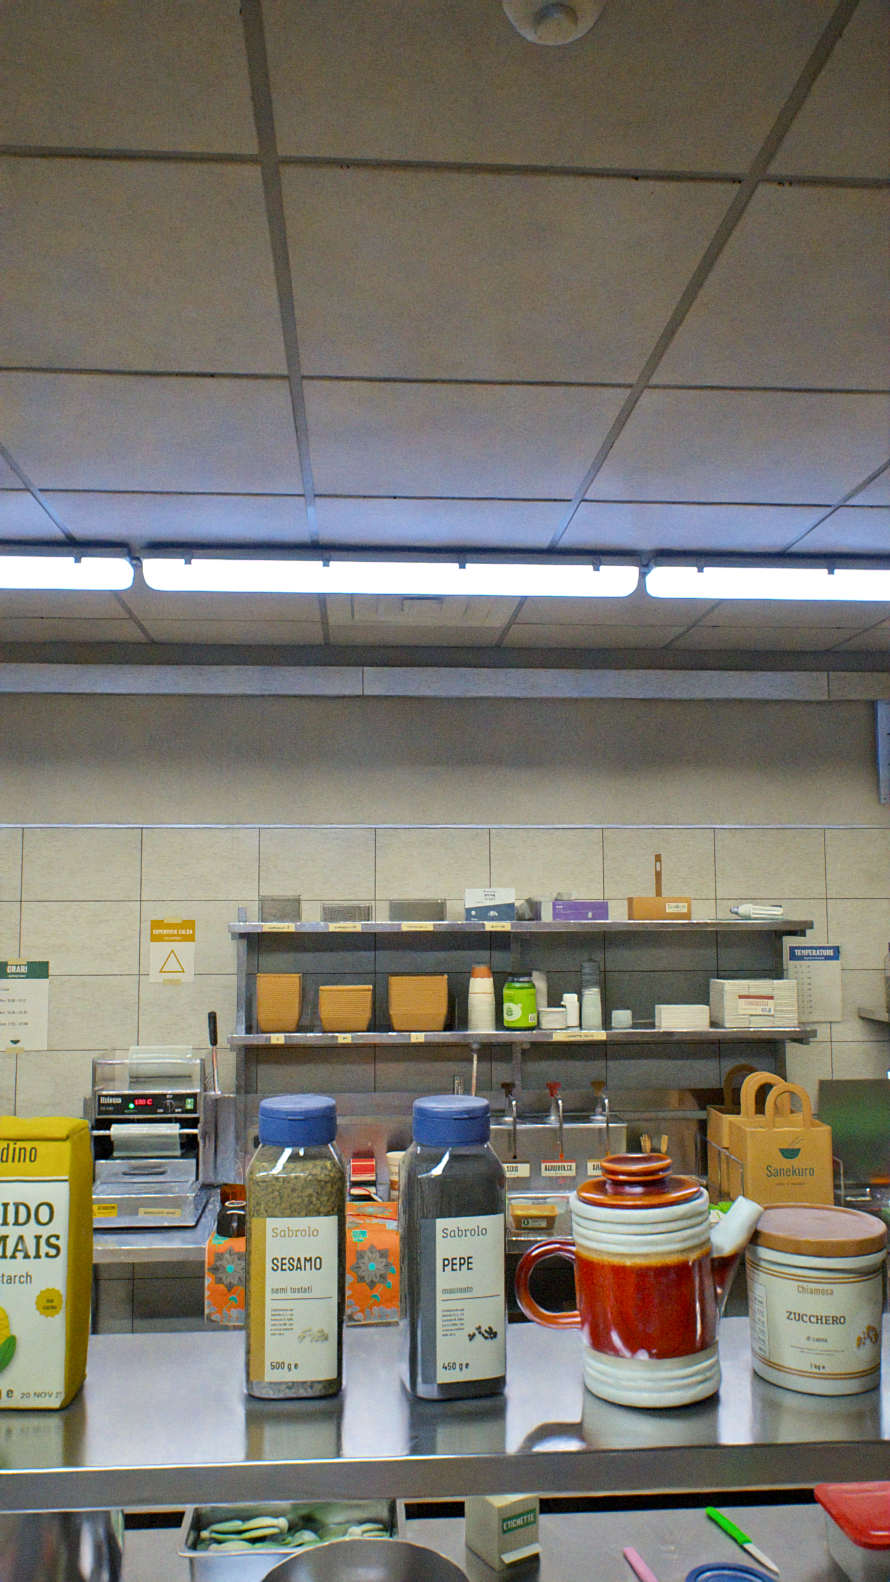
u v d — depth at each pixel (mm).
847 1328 963
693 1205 958
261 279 1718
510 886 4152
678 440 2325
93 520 2803
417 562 3011
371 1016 3816
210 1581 1668
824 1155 3643
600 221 1574
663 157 1438
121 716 4119
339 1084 4052
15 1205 948
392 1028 3820
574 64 1277
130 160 1443
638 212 1553
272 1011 3797
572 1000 3963
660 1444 877
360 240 1617
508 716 4210
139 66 1278
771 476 2524
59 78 1297
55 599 3536
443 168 1467
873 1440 883
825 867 4235
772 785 4251
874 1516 1704
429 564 3016
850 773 4274
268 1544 1725
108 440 2316
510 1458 863
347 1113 4017
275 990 3801
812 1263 964
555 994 4129
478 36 1235
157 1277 3956
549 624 3888
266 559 2984
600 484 2570
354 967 4091
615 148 1420
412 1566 1613
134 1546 1796
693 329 1872
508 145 1414
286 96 1326
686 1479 870
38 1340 938
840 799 4263
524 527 2865
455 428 2262
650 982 4155
